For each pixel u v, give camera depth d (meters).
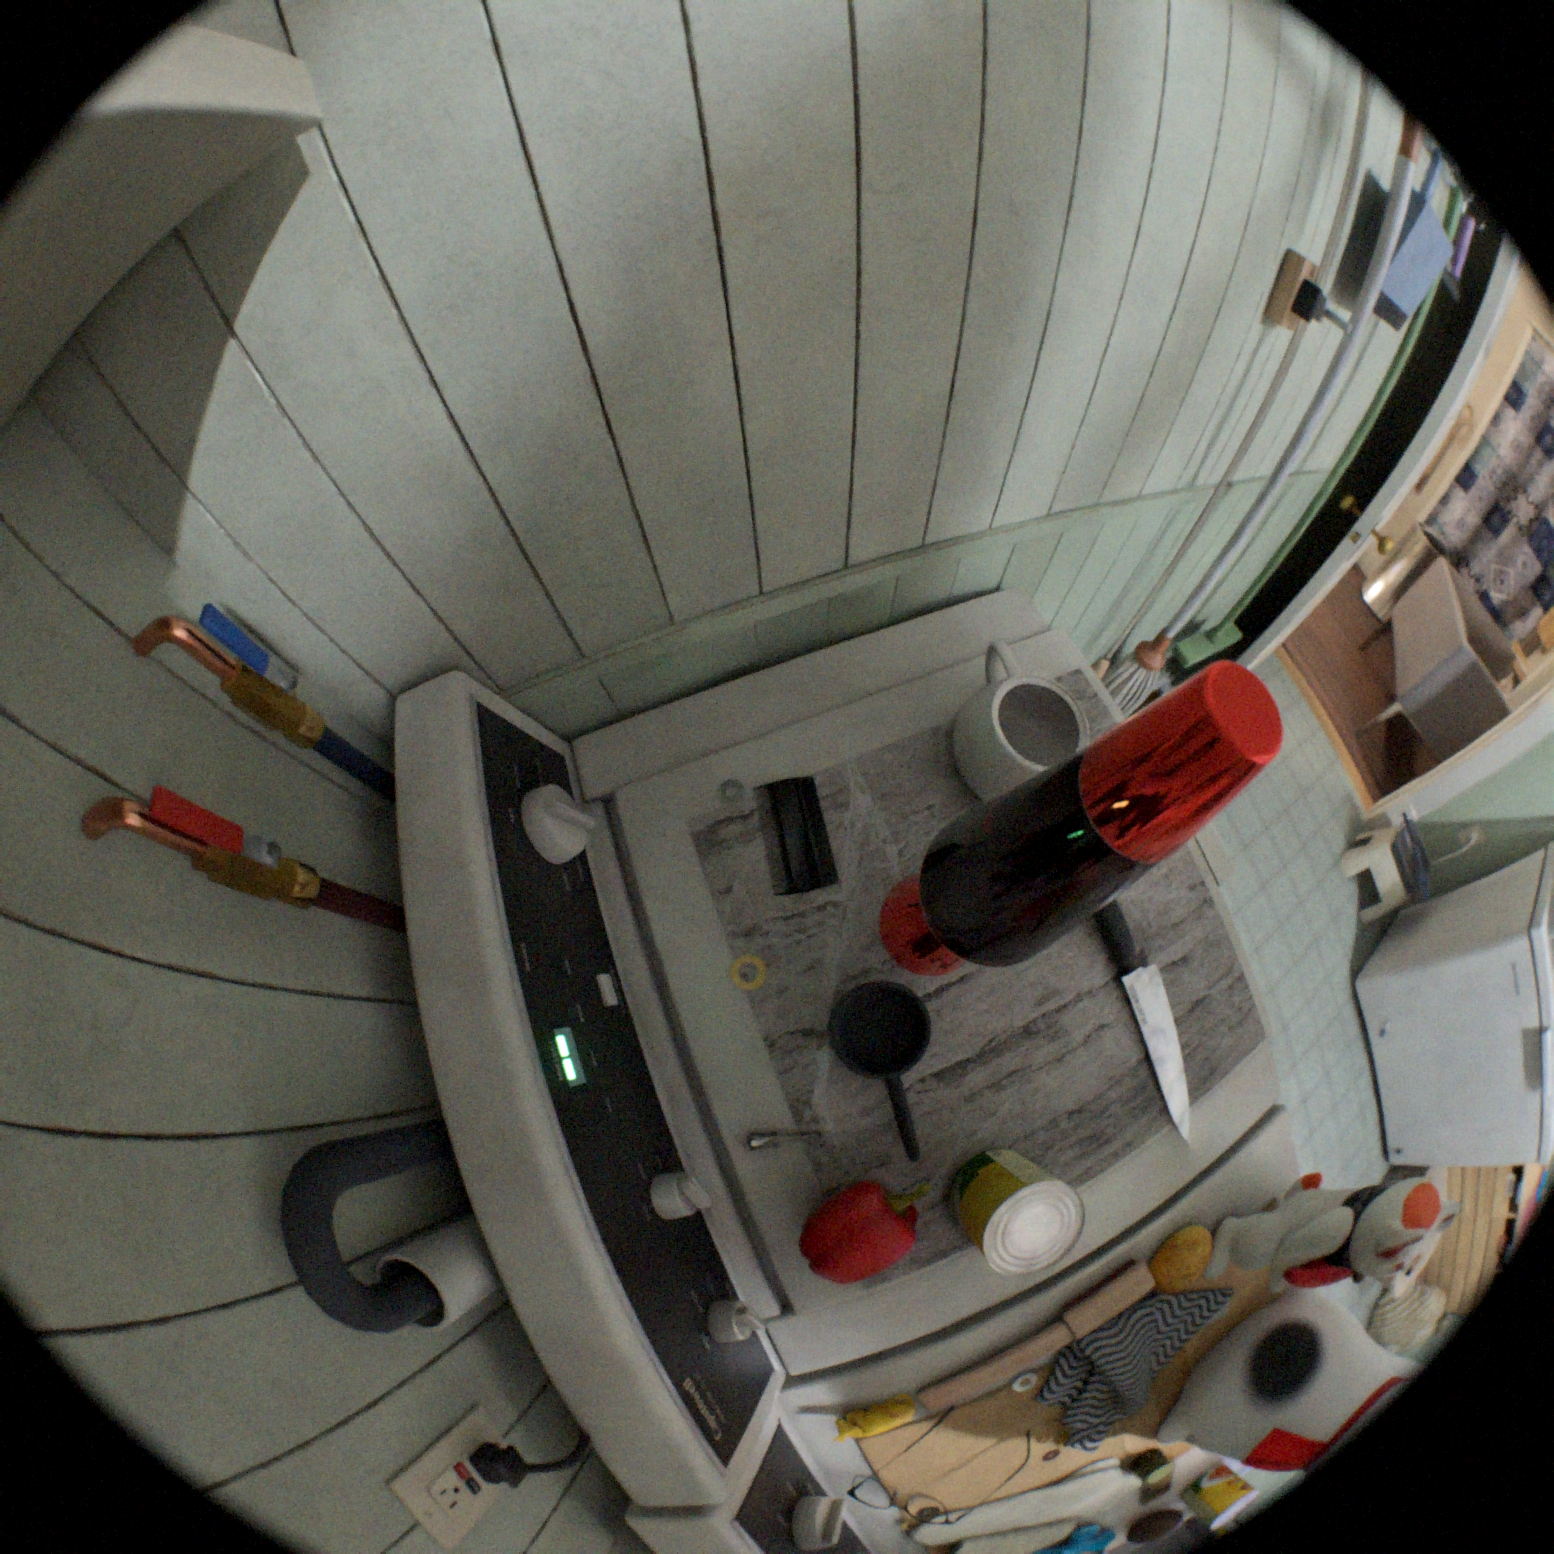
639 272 0.217
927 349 0.308
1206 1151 0.291
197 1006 0.163
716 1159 0.371
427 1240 0.200
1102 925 0.387
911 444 0.386
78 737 0.129
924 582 0.557
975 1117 0.346
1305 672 1.444
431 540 0.316
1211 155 0.128
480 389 0.244
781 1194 0.337
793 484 0.391
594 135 0.139
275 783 0.292
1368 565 1.600
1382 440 0.520
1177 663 0.994
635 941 0.458
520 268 0.192
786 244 0.222
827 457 0.377
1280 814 1.236
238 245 0.101
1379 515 0.506
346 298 0.161
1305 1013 0.941
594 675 0.493
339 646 0.353
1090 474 0.472
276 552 0.260
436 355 0.214
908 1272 0.289
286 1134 0.178
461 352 0.219
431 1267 0.174
